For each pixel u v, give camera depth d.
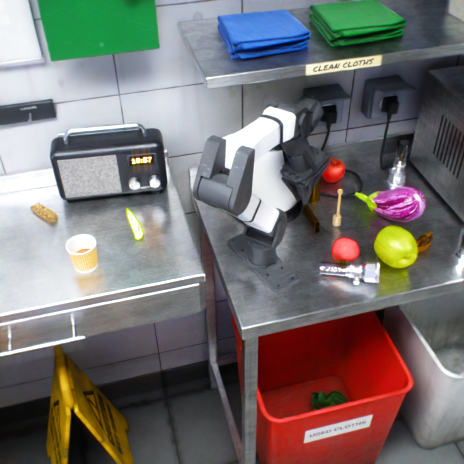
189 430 2.058
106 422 1.798
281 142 1.187
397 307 1.907
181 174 1.611
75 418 2.098
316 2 1.400
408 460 1.968
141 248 1.329
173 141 1.538
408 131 1.727
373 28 1.229
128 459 1.855
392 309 1.950
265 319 1.273
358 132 1.680
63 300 1.214
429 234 1.414
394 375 1.758
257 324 1.264
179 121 1.505
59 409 1.679
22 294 1.228
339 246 1.354
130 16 1.172
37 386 2.007
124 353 2.018
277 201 1.469
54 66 1.332
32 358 1.914
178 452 1.998
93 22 1.161
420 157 1.630
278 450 1.699
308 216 1.501
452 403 1.789
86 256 1.238
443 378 1.713
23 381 1.972
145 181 1.432
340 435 1.733
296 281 1.348
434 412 1.835
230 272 1.381
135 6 1.162
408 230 1.486
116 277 1.262
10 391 1.987
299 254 1.424
